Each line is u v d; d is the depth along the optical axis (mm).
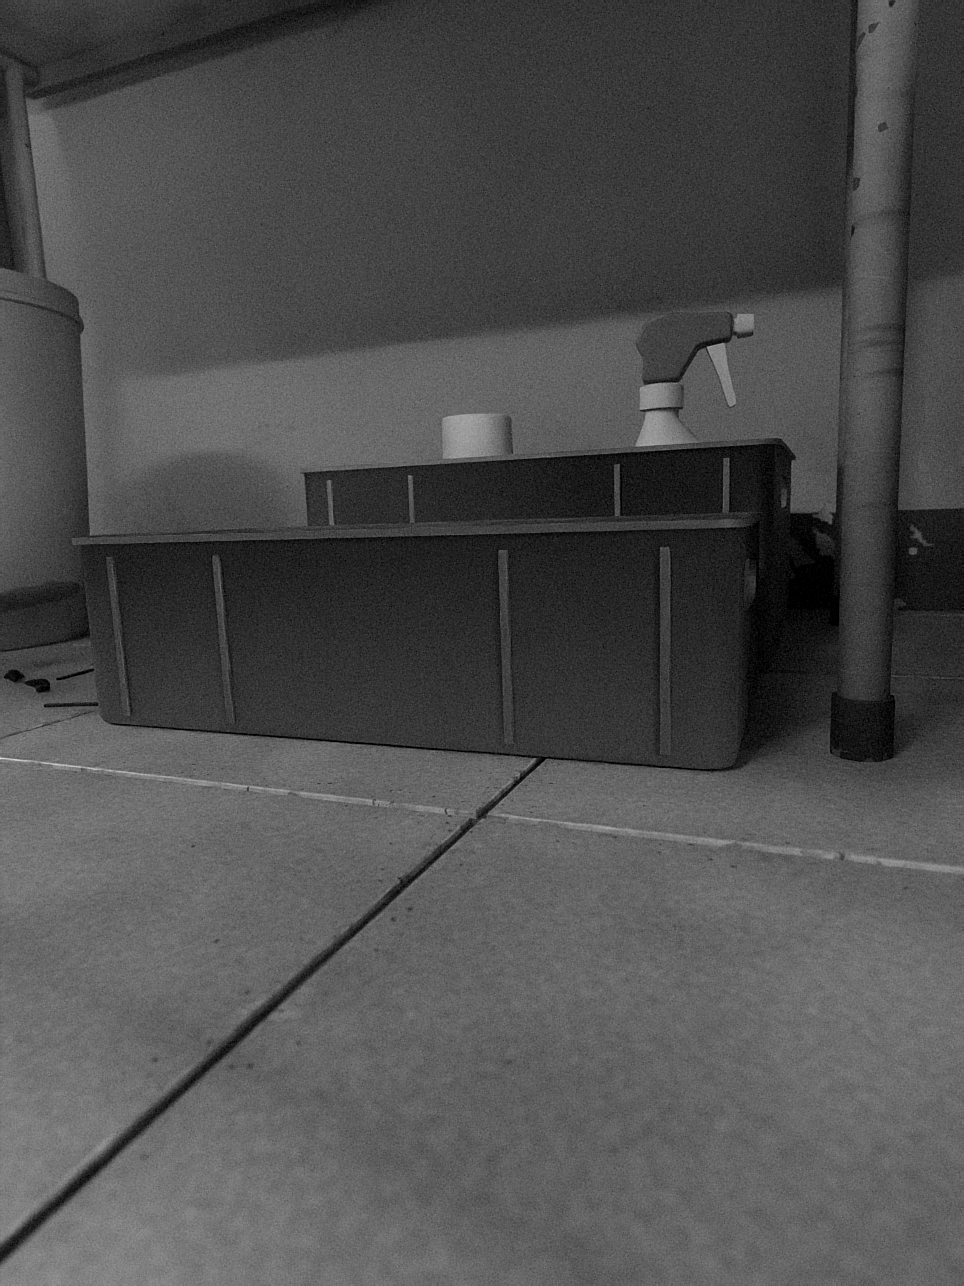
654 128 935
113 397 1295
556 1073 189
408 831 336
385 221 1076
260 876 299
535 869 296
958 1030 199
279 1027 210
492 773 405
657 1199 154
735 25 888
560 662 410
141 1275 142
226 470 1235
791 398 927
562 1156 165
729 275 930
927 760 400
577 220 984
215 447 1236
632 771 400
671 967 230
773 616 629
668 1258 142
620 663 399
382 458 1133
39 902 285
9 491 843
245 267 1167
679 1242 145
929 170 843
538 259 1009
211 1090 188
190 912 273
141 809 373
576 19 948
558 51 961
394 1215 153
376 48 1043
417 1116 177
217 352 1208
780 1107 176
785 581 793
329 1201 156
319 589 454
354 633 451
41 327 856
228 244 1171
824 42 860
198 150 1165
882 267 366
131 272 1243
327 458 1166
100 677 524
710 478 601
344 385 1137
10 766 448
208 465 1247
